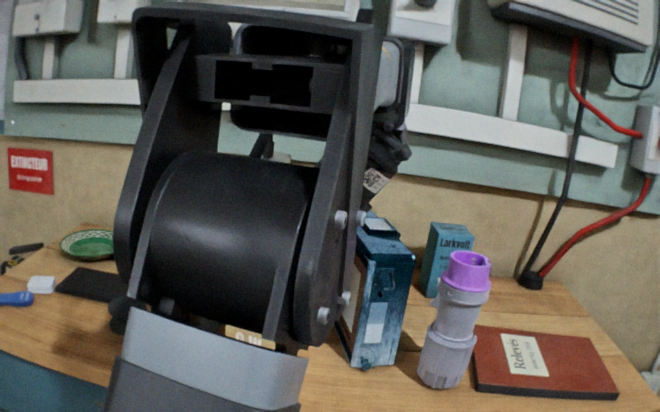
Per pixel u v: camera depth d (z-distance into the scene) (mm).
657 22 646
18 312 500
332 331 597
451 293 450
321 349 552
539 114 728
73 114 776
